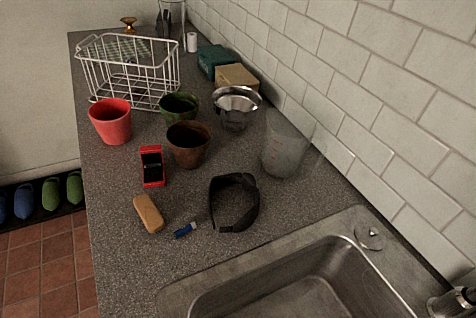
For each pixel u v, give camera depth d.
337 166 0.731
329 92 0.690
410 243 0.584
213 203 0.631
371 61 0.560
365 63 0.576
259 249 0.552
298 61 0.768
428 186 0.516
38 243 1.454
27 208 1.533
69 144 1.710
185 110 0.830
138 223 0.578
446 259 0.517
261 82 0.977
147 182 0.645
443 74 0.445
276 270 0.578
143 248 0.539
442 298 0.465
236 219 0.604
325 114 0.724
